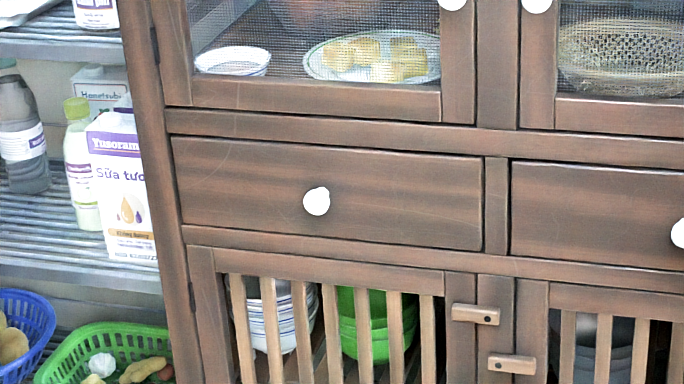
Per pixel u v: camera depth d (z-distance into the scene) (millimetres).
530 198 1130
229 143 1205
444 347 1421
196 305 1330
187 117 1206
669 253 1114
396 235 1198
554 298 1180
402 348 1280
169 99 1203
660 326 1629
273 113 1178
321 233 1225
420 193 1165
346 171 1178
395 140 1145
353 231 1212
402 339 1276
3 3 1378
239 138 1207
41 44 1324
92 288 1984
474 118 1109
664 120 1052
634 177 1086
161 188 1257
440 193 1158
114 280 1467
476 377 1267
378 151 1157
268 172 1208
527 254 1162
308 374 1335
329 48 1133
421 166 1149
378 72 1195
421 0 1497
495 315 1193
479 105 1099
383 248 1212
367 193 1184
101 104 1585
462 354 1250
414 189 1164
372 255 1221
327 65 1143
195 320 1345
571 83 1156
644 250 1120
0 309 2076
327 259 1243
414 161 1149
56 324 2052
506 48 1063
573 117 1077
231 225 1256
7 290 1948
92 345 1843
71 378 1795
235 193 1233
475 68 1089
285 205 1222
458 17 1063
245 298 1316
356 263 1233
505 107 1092
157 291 1455
